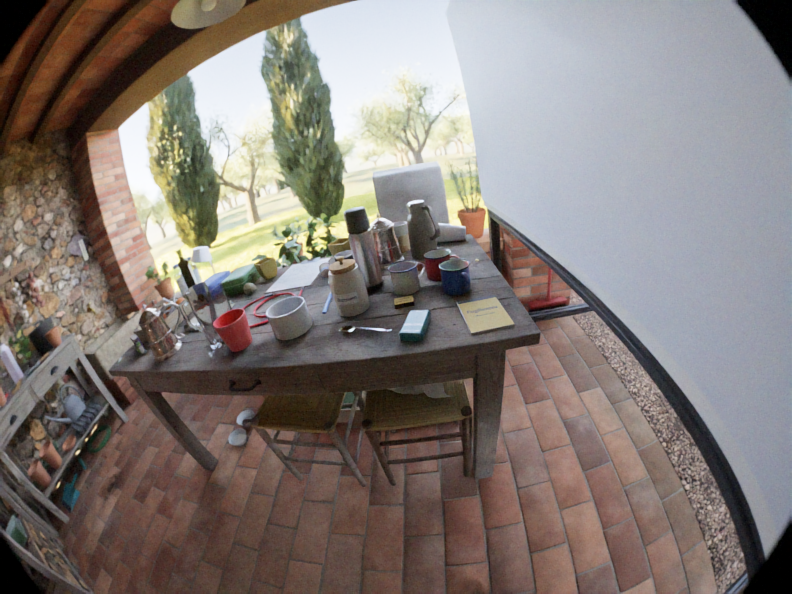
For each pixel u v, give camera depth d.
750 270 0.108
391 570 0.692
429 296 0.823
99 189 1.460
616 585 0.372
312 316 0.855
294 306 0.838
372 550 0.774
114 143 1.529
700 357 0.190
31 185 0.804
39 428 0.774
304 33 4.204
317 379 0.728
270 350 0.727
